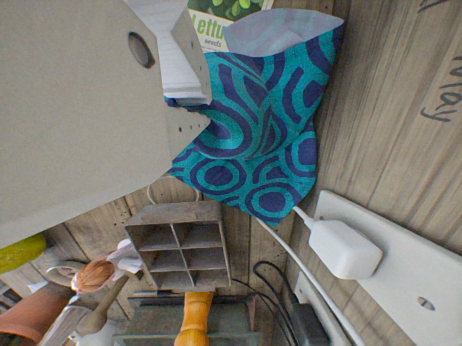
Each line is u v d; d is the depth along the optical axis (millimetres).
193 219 162
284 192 183
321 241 113
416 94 79
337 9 127
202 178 196
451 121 68
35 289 314
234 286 306
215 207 189
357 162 117
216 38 134
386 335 103
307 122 155
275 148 167
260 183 201
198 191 208
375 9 97
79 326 192
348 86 121
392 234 86
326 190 148
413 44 79
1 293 1530
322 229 113
